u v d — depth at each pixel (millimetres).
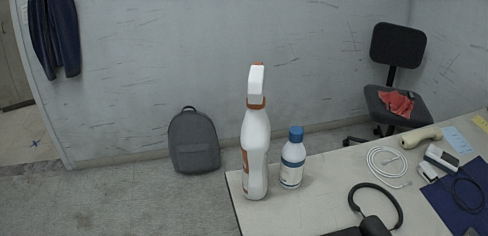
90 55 1258
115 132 1566
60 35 1054
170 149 1547
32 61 1147
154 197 1472
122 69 1359
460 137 697
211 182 1578
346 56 1660
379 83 1863
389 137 721
